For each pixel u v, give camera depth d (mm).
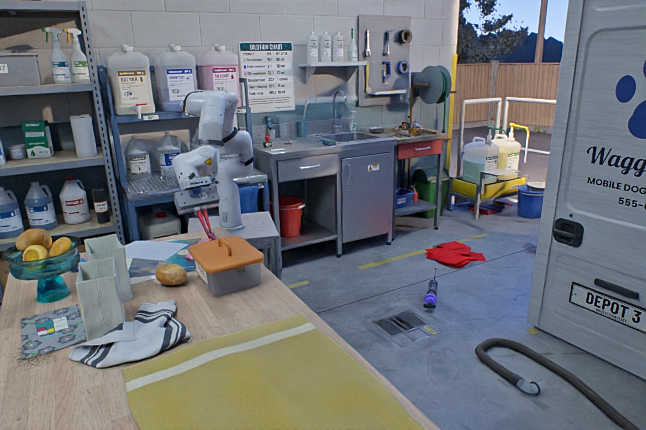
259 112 3592
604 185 2138
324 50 3577
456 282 3161
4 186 2909
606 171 2119
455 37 4336
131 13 2995
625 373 2202
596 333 2296
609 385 2125
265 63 3510
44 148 2749
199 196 1519
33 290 1289
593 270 2252
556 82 12469
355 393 855
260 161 3371
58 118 2953
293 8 3509
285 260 3581
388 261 3518
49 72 2862
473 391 2115
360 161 3446
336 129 3847
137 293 1261
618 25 1949
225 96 1808
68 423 800
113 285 1021
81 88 2573
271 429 775
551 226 2380
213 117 1657
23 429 787
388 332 2608
